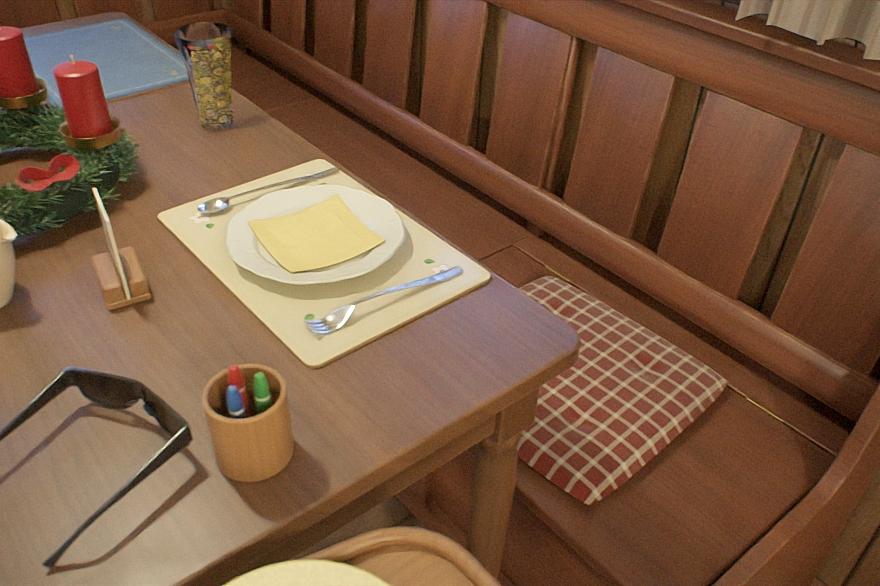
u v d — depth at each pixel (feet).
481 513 3.207
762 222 3.642
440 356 2.592
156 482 2.151
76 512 2.066
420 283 2.837
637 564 3.107
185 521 2.053
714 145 3.718
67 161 3.026
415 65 5.616
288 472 2.191
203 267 2.951
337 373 2.514
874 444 3.372
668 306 4.169
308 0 6.438
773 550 3.138
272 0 6.496
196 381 2.467
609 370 3.833
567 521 3.260
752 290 4.053
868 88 3.102
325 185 3.296
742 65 3.477
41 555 1.962
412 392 2.455
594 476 3.327
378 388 2.465
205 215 3.208
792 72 3.315
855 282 3.378
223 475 2.176
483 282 2.909
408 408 2.400
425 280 2.858
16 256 2.974
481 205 5.260
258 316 2.704
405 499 4.712
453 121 5.137
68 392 2.413
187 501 2.104
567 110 4.483
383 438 2.300
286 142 3.783
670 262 4.104
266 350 2.592
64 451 2.228
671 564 3.111
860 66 3.016
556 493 3.373
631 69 3.959
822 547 3.969
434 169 5.639
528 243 4.910
